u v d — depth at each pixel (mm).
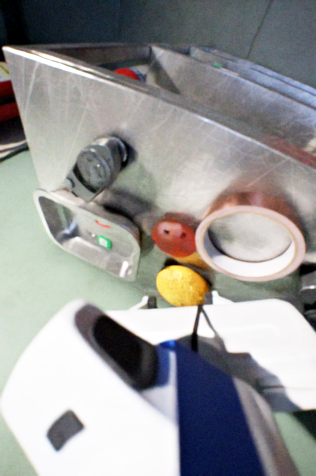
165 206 200
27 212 421
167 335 126
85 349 61
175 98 142
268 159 129
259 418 66
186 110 131
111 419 56
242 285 233
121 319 174
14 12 817
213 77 311
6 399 74
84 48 204
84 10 738
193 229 205
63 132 188
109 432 56
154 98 134
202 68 308
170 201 193
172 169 168
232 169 145
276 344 118
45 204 258
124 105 145
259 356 112
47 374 65
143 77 622
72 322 66
